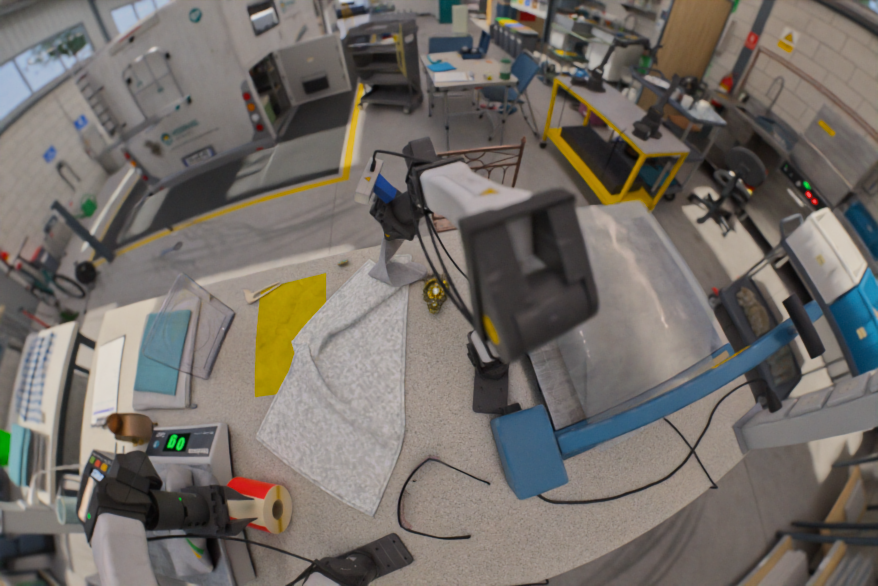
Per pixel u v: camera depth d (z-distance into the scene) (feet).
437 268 2.262
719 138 8.860
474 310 0.770
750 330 4.445
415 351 1.864
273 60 8.304
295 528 1.067
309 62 9.144
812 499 2.312
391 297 2.077
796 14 3.511
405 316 1.996
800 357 4.489
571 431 1.242
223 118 7.035
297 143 8.460
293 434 1.430
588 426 1.202
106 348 1.351
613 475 1.404
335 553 1.021
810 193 4.446
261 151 8.281
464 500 1.326
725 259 6.256
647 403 1.123
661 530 2.866
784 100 5.487
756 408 1.546
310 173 7.456
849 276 2.117
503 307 0.623
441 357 1.852
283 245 5.868
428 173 1.087
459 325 1.993
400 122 9.119
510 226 0.725
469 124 9.102
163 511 0.384
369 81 8.715
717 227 6.967
